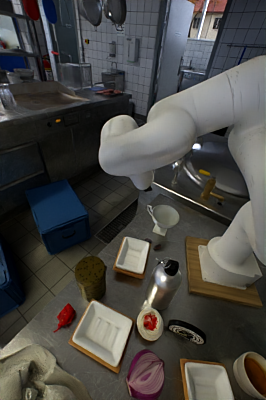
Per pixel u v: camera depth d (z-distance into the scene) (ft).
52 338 1.392
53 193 5.452
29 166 5.319
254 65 0.787
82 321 1.351
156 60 11.416
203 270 1.843
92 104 6.080
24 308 4.026
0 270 3.597
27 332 1.409
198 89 0.877
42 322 1.461
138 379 1.165
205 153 3.732
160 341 1.429
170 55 12.205
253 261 1.712
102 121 6.924
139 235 2.198
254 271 1.634
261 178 0.765
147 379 1.162
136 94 13.359
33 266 4.748
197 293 1.705
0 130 4.327
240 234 1.449
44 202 5.131
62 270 4.730
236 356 1.409
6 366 1.257
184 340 1.448
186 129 0.832
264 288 1.828
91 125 6.596
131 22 11.220
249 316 1.623
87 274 1.404
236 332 1.523
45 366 1.262
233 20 8.669
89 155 7.215
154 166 0.972
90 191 7.260
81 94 6.787
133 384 1.144
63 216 4.794
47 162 5.842
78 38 13.933
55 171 6.265
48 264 4.822
